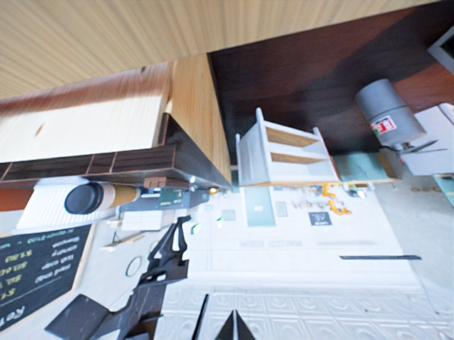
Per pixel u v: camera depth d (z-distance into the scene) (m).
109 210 0.287
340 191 3.057
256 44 0.656
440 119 1.245
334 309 1.907
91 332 0.114
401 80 0.938
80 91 0.221
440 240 2.035
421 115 1.355
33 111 0.216
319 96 1.056
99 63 0.137
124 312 0.139
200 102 0.414
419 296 2.042
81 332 0.110
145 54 0.131
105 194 0.202
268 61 0.746
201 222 3.198
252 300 2.141
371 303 1.967
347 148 2.569
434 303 1.902
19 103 0.231
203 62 0.522
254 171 1.144
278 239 2.866
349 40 0.661
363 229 2.741
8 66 0.135
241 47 0.666
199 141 0.363
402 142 0.831
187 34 0.117
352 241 2.690
